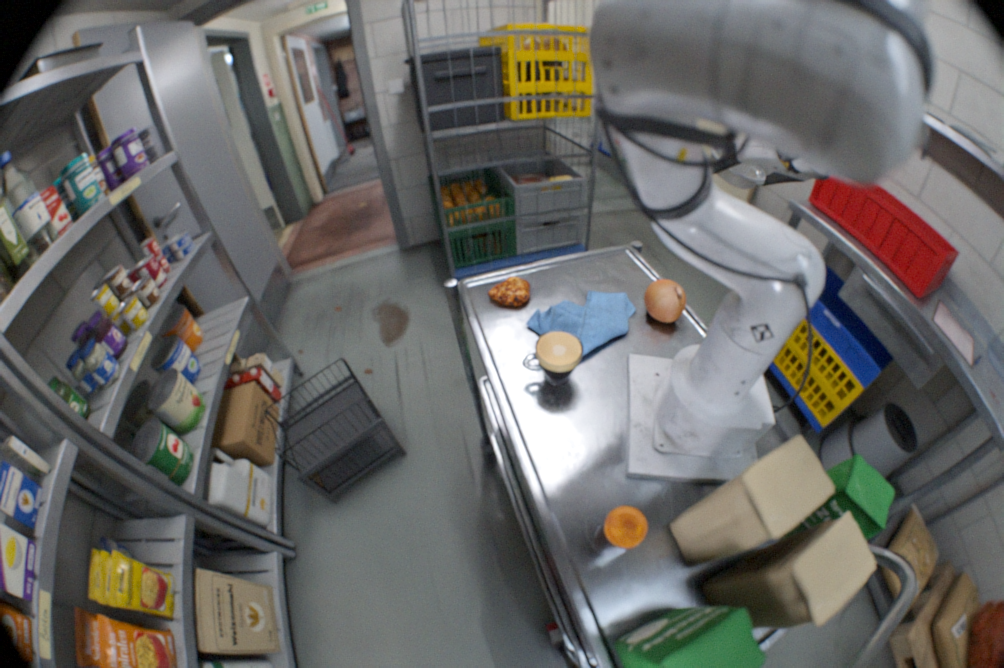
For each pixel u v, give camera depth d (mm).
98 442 331
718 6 68
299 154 2718
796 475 212
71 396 309
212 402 808
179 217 945
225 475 793
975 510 449
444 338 1725
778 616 171
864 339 1018
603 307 567
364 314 1881
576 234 1882
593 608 296
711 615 191
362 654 800
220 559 823
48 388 210
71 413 266
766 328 246
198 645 388
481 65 1072
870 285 708
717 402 338
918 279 565
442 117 1208
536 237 1825
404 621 896
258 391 1134
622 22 99
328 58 3956
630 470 384
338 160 4363
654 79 113
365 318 1857
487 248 1782
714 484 375
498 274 651
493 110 1246
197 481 640
